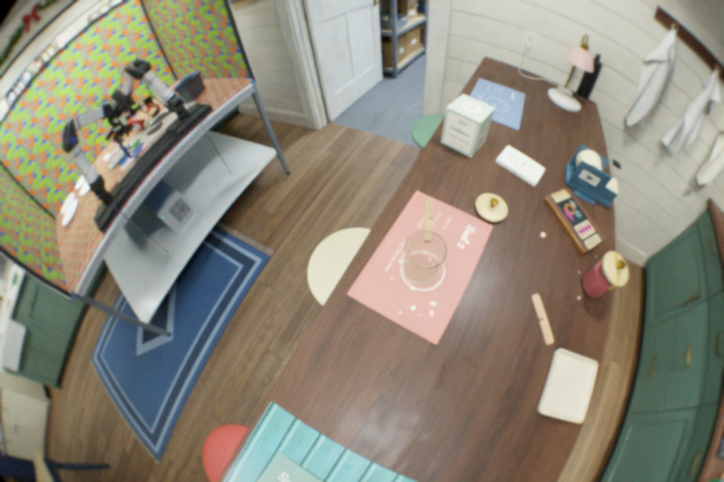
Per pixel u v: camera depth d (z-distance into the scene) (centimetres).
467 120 60.3
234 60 115.0
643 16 35.7
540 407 38.7
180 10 85.9
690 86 39.9
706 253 66.8
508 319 48.9
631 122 76.6
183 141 102.7
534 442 36.7
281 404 43.9
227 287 155.2
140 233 154.6
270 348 137.3
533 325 47.7
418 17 240.0
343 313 51.9
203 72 134.1
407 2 212.6
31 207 65.7
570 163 64.6
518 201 61.7
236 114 246.4
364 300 52.6
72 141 52.6
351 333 50.0
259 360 134.2
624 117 80.8
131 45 96.9
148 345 137.3
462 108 61.0
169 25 98.8
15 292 63.2
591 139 74.0
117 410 111.8
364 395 44.4
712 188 59.4
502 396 42.1
